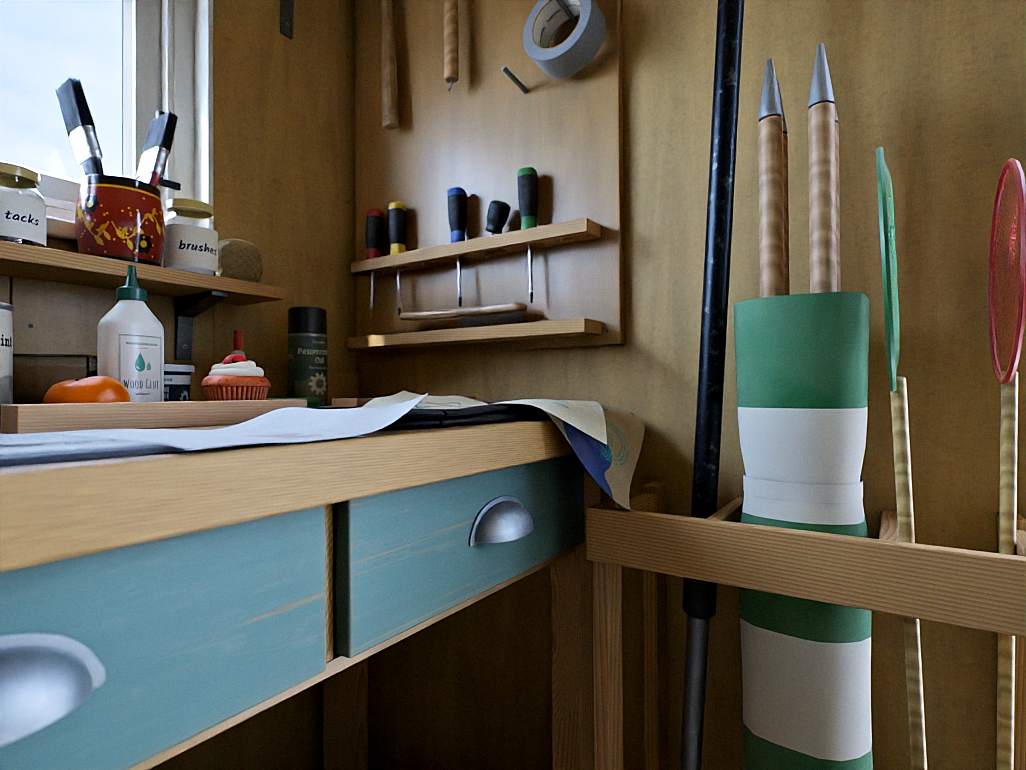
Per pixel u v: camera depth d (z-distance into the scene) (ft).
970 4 2.062
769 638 1.942
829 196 1.915
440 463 1.544
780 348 1.915
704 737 2.577
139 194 2.443
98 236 2.364
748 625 2.005
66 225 2.473
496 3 3.169
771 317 1.930
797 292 2.373
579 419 2.080
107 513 0.890
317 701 3.594
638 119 2.764
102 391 1.822
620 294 2.756
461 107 3.305
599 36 2.712
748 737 2.016
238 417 1.934
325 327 3.235
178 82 3.069
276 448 1.137
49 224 2.423
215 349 3.077
